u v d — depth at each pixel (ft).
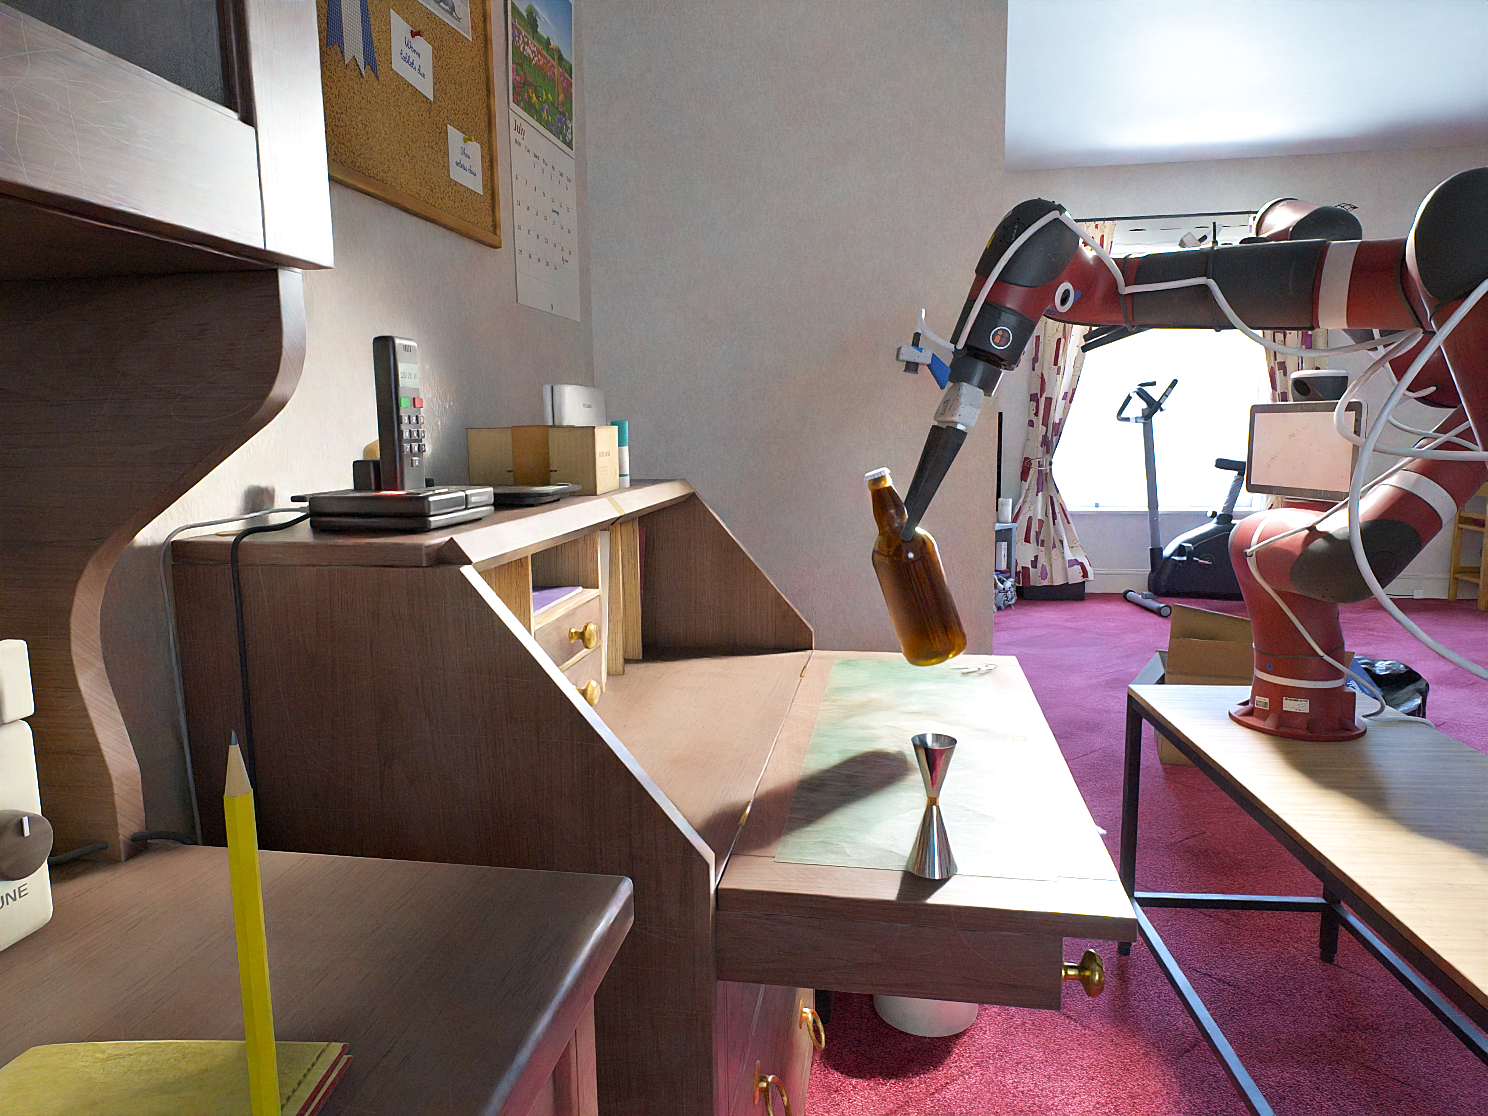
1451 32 12.451
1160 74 13.832
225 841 2.624
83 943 1.505
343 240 3.458
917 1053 5.442
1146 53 13.033
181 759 2.707
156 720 2.615
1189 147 17.564
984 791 3.083
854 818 2.883
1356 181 18.037
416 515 2.610
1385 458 18.608
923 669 4.616
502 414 4.838
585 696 3.824
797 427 6.066
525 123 5.063
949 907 2.366
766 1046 3.470
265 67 1.432
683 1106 2.492
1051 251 3.273
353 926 1.547
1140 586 19.671
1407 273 2.908
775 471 6.130
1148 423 17.596
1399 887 3.498
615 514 3.667
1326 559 4.555
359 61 3.480
